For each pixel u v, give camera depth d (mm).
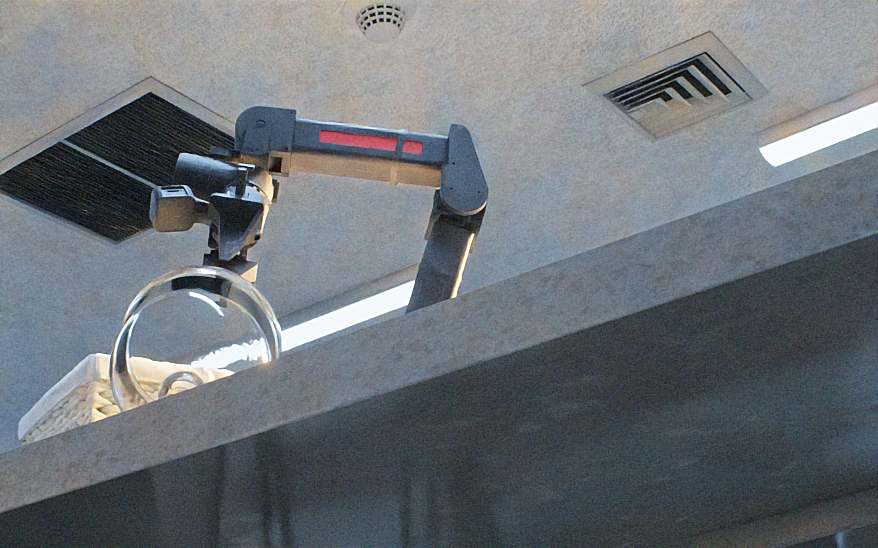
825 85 3979
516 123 4022
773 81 3938
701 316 1147
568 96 3920
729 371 1264
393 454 1375
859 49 3824
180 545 1593
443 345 1114
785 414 1386
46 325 4904
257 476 1398
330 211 4376
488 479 1474
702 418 1370
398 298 4800
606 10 3573
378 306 4841
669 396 1306
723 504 1653
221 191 1688
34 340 5005
